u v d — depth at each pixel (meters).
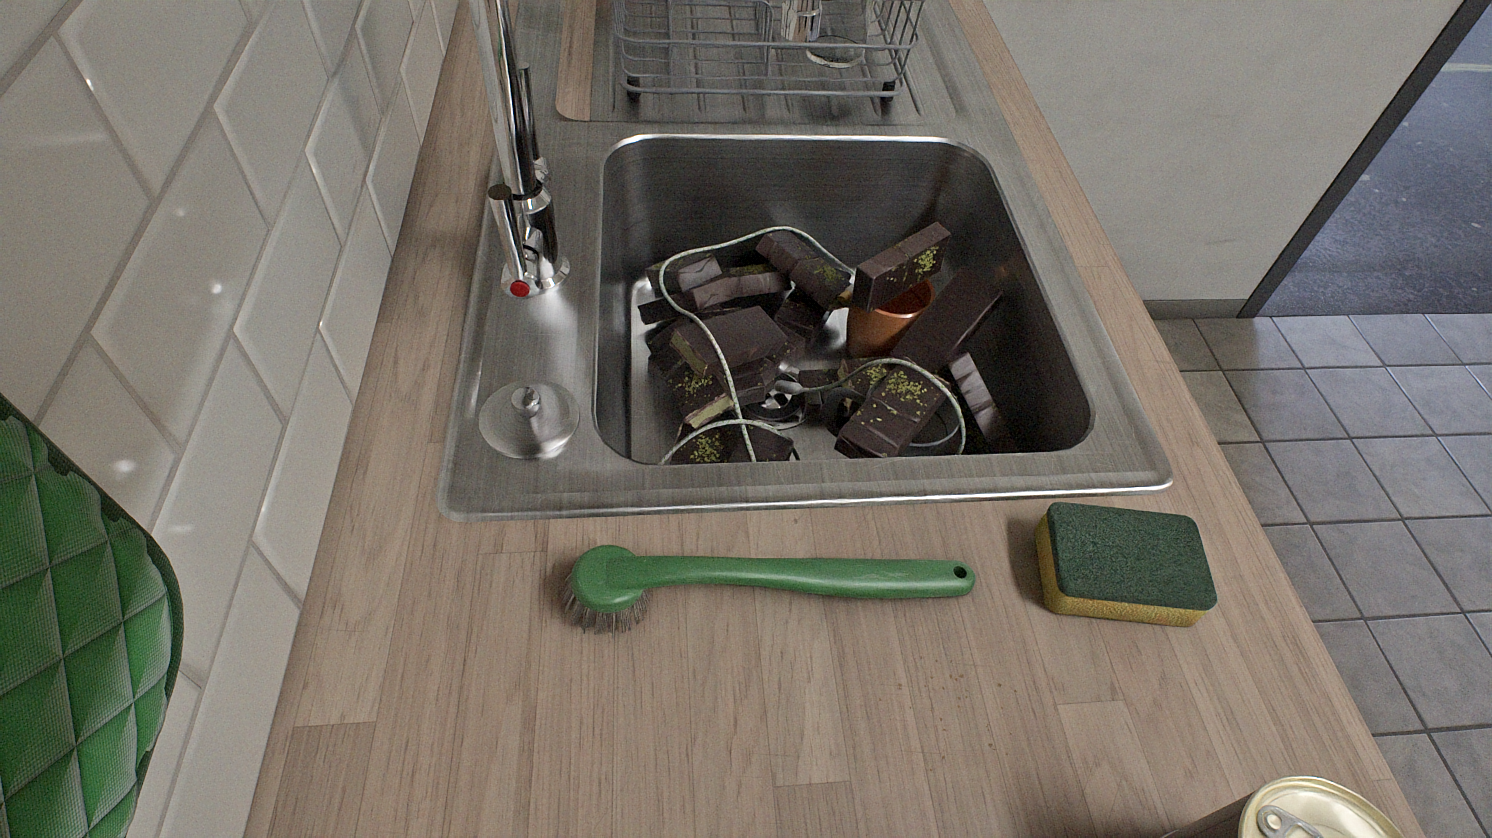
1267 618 0.537
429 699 0.468
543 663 0.485
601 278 0.696
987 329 0.817
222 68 0.419
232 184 0.424
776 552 0.541
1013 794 0.459
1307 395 1.926
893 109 0.881
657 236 0.895
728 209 0.880
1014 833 0.447
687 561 0.489
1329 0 1.445
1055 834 0.448
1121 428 0.624
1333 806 0.366
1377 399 1.934
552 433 0.575
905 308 0.877
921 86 0.913
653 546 0.537
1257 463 1.791
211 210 0.403
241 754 0.417
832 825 0.443
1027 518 0.571
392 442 0.572
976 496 0.576
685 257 0.868
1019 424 0.750
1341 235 2.311
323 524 0.525
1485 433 1.895
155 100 0.361
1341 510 1.730
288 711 0.459
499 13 0.509
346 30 0.588
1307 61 1.535
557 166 0.770
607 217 0.779
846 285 0.872
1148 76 1.529
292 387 0.486
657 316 0.841
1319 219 1.834
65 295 0.302
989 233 0.817
